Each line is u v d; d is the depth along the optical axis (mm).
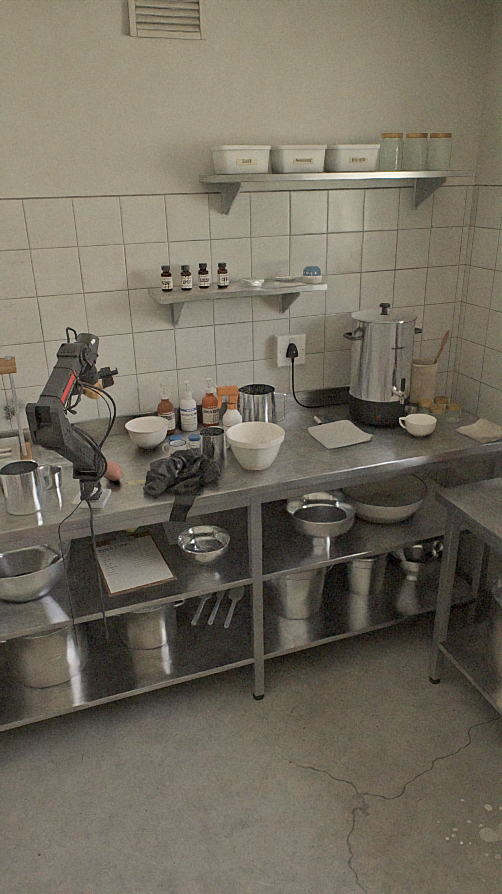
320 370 2604
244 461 2046
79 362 1716
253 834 1881
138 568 2196
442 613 2281
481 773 2057
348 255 2459
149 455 2196
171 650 2319
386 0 2167
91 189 2069
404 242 2521
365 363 2330
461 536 2973
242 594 2590
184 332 2349
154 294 2145
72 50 1912
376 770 2074
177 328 2336
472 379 2725
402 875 1764
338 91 2223
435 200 2500
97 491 1854
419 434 2279
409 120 2349
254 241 2313
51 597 2062
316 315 2508
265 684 2430
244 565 2210
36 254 2081
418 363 2675
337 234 2413
